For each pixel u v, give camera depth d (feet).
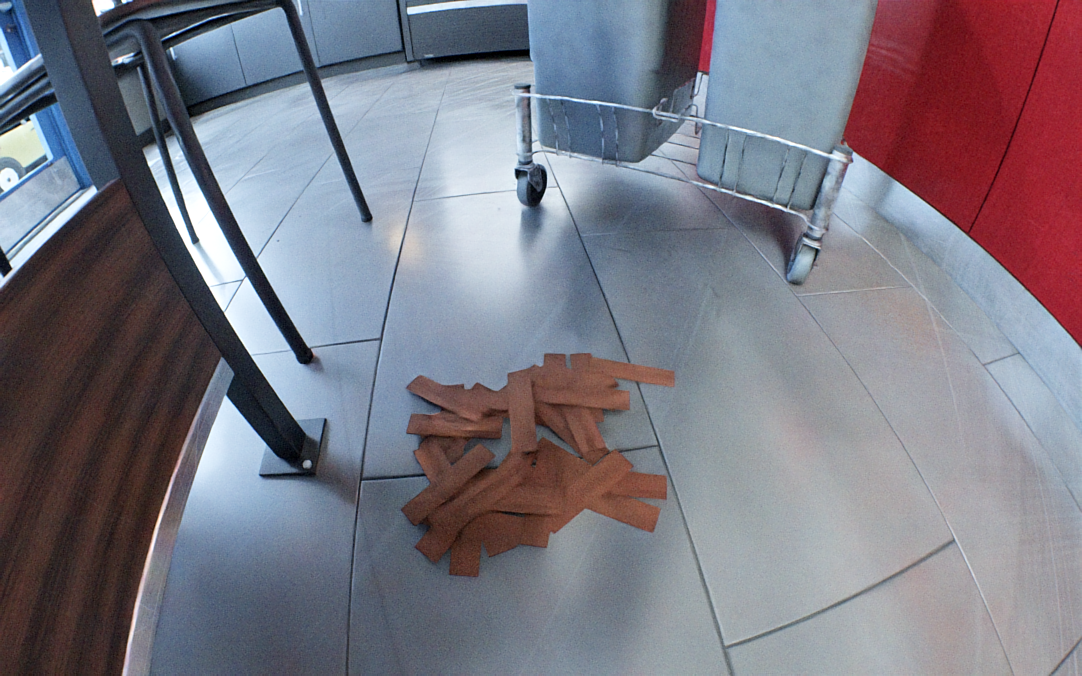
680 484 1.229
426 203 2.621
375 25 7.290
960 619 0.757
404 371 1.591
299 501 1.196
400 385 1.542
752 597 0.959
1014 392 1.340
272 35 6.873
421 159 3.247
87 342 0.494
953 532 0.968
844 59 1.203
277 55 7.220
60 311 0.433
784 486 1.191
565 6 1.618
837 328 1.705
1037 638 0.604
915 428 1.287
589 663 0.879
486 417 1.410
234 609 0.921
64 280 0.441
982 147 1.553
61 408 0.421
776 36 1.285
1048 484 0.973
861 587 0.920
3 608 0.222
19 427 0.330
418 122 4.122
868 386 1.455
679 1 1.659
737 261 2.082
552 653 0.901
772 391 1.468
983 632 0.698
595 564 1.069
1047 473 1.008
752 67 1.427
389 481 1.259
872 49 2.172
